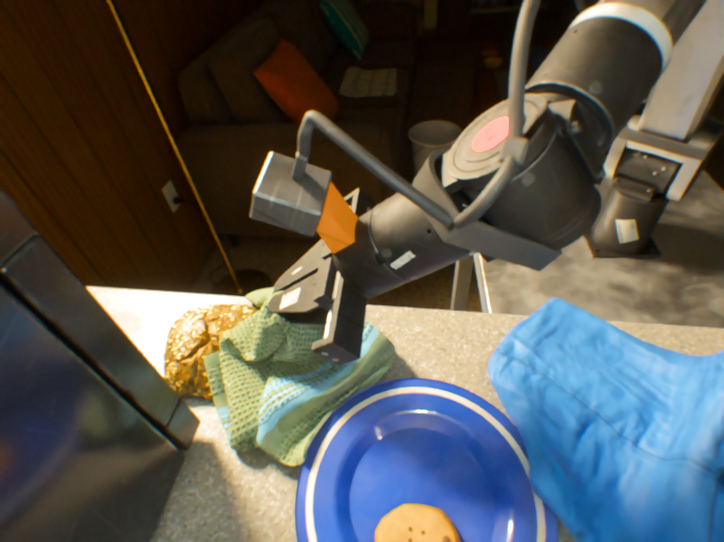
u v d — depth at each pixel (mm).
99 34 1273
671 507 276
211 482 350
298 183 247
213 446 372
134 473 289
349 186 1548
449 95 3003
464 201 251
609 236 553
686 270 533
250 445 359
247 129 1519
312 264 326
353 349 260
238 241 1985
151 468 307
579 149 196
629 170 493
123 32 1028
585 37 210
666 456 310
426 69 3405
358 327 272
